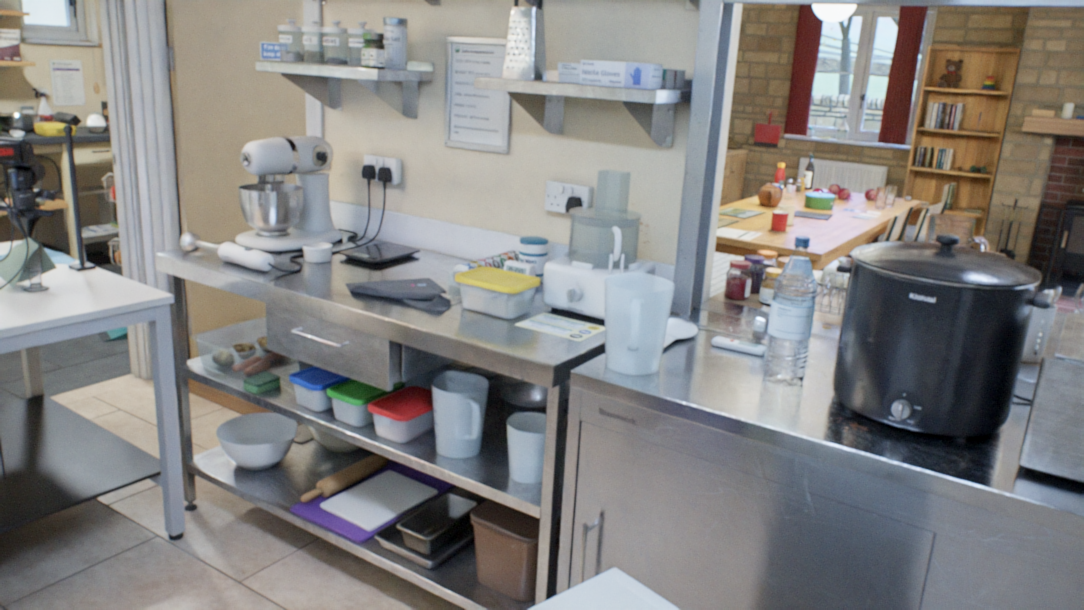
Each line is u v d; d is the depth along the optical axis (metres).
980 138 7.426
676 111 2.266
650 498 1.794
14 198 2.391
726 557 1.720
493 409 2.545
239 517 2.875
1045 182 7.012
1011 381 1.570
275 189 2.855
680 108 2.258
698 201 2.191
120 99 3.631
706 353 1.984
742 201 5.187
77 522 2.794
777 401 1.721
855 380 1.644
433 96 2.719
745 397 1.733
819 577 1.615
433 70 2.693
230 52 3.821
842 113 8.085
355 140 2.952
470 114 2.645
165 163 3.722
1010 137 6.965
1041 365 1.415
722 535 1.715
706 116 2.132
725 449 1.667
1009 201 7.064
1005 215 7.101
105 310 2.366
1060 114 6.741
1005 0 1.721
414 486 2.730
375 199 2.956
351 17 2.846
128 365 4.145
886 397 1.592
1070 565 1.362
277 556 2.668
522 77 2.294
